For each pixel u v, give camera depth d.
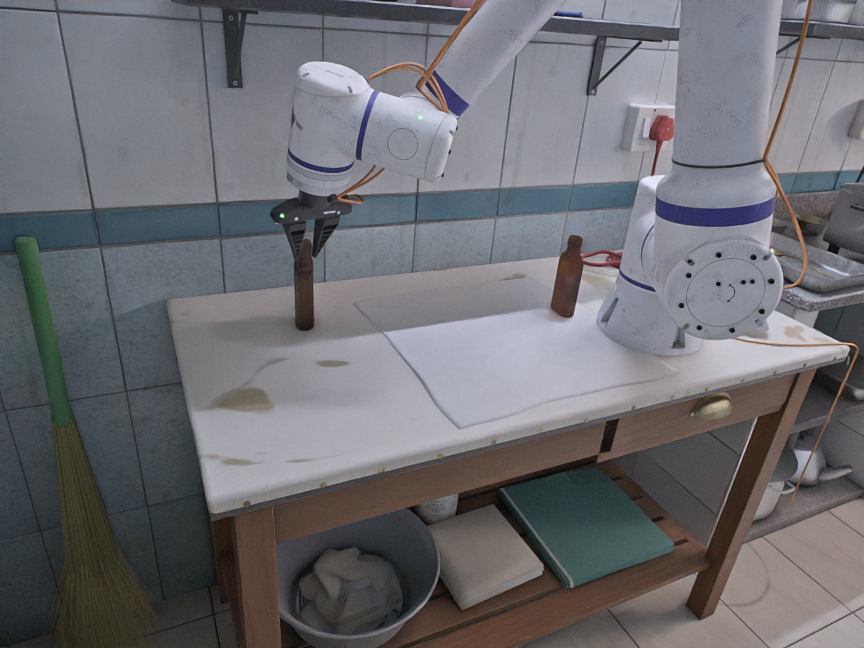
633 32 1.123
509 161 1.368
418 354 1.052
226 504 0.727
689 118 0.817
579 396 0.974
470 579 1.358
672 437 1.148
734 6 0.734
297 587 1.342
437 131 0.856
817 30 1.260
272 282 1.255
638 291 1.107
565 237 1.535
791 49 1.580
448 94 0.951
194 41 1.009
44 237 1.043
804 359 1.152
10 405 1.141
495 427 0.884
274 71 1.081
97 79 0.976
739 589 1.661
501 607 1.341
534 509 1.586
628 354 1.108
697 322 0.890
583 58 1.333
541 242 1.510
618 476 1.760
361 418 0.880
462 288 1.316
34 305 1.042
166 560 1.451
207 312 1.134
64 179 1.018
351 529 1.432
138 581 1.444
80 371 1.169
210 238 1.164
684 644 1.500
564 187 1.465
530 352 1.087
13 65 0.924
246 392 0.916
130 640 1.301
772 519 1.853
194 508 1.420
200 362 0.980
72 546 1.198
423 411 0.906
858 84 1.748
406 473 0.890
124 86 0.996
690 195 0.836
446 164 1.305
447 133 0.857
